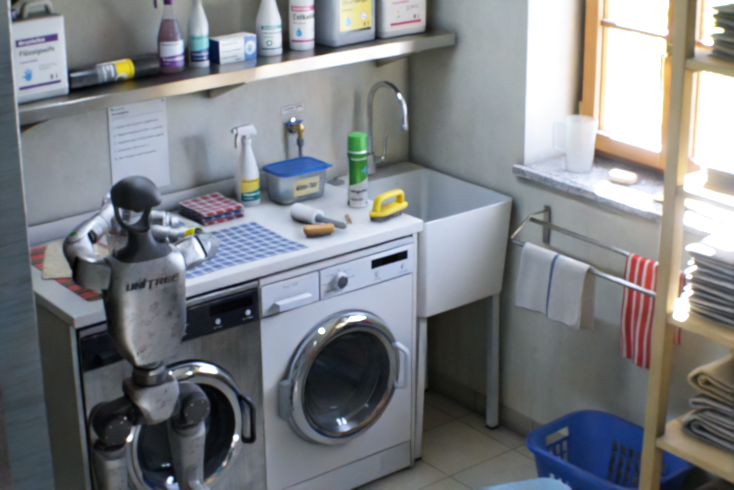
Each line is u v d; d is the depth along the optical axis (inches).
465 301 182.47
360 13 176.51
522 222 176.15
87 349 146.13
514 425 193.37
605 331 175.12
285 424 167.39
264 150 182.52
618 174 172.89
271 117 181.72
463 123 187.93
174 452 148.06
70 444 151.89
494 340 189.27
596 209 171.57
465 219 177.16
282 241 164.15
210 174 178.10
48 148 162.08
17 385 75.87
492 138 183.96
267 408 164.84
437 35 182.29
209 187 177.70
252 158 174.93
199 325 154.78
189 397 143.58
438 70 189.52
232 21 173.59
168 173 173.84
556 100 180.74
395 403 178.49
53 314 147.29
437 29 186.12
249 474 165.95
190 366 154.30
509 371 192.00
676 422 152.17
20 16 149.31
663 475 169.21
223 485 163.81
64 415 151.28
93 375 147.71
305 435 168.13
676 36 133.75
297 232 167.26
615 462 175.03
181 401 143.07
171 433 147.02
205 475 159.94
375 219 170.06
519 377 190.58
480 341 195.59
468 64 184.35
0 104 70.53
